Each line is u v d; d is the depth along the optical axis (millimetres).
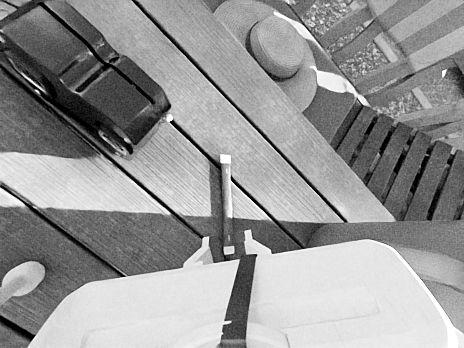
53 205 232
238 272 147
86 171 247
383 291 125
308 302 129
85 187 245
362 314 118
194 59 309
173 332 126
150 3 295
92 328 134
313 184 359
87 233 240
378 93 1154
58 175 237
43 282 222
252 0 838
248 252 197
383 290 125
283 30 753
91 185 247
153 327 131
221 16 769
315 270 145
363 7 935
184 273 161
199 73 310
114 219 251
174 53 300
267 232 319
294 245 333
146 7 293
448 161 980
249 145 325
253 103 336
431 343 101
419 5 784
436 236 213
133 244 255
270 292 136
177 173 283
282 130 349
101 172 252
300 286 136
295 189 345
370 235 267
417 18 815
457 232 205
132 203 260
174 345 111
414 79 1006
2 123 225
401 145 979
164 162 278
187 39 309
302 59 769
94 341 129
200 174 293
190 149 292
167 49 297
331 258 151
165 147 281
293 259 156
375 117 1102
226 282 148
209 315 132
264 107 342
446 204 875
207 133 304
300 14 1077
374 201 405
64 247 232
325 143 378
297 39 771
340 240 295
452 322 185
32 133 233
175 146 286
